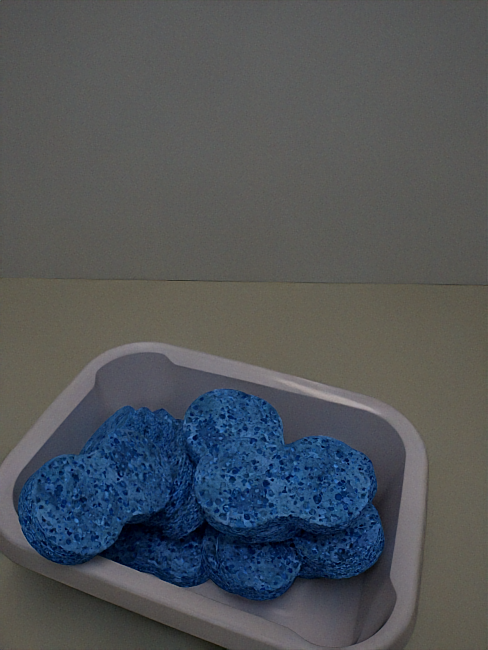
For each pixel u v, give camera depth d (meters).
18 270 0.943
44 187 0.849
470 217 0.901
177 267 0.947
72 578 0.411
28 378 0.755
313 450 0.478
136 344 0.618
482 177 0.858
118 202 0.868
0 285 0.932
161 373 0.630
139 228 0.898
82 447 0.572
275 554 0.497
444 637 0.504
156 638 0.494
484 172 0.852
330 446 0.479
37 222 0.886
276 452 0.474
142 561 0.523
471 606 0.528
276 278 0.967
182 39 0.724
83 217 0.883
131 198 0.864
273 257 0.940
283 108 0.783
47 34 0.716
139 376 0.632
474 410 0.737
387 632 0.382
